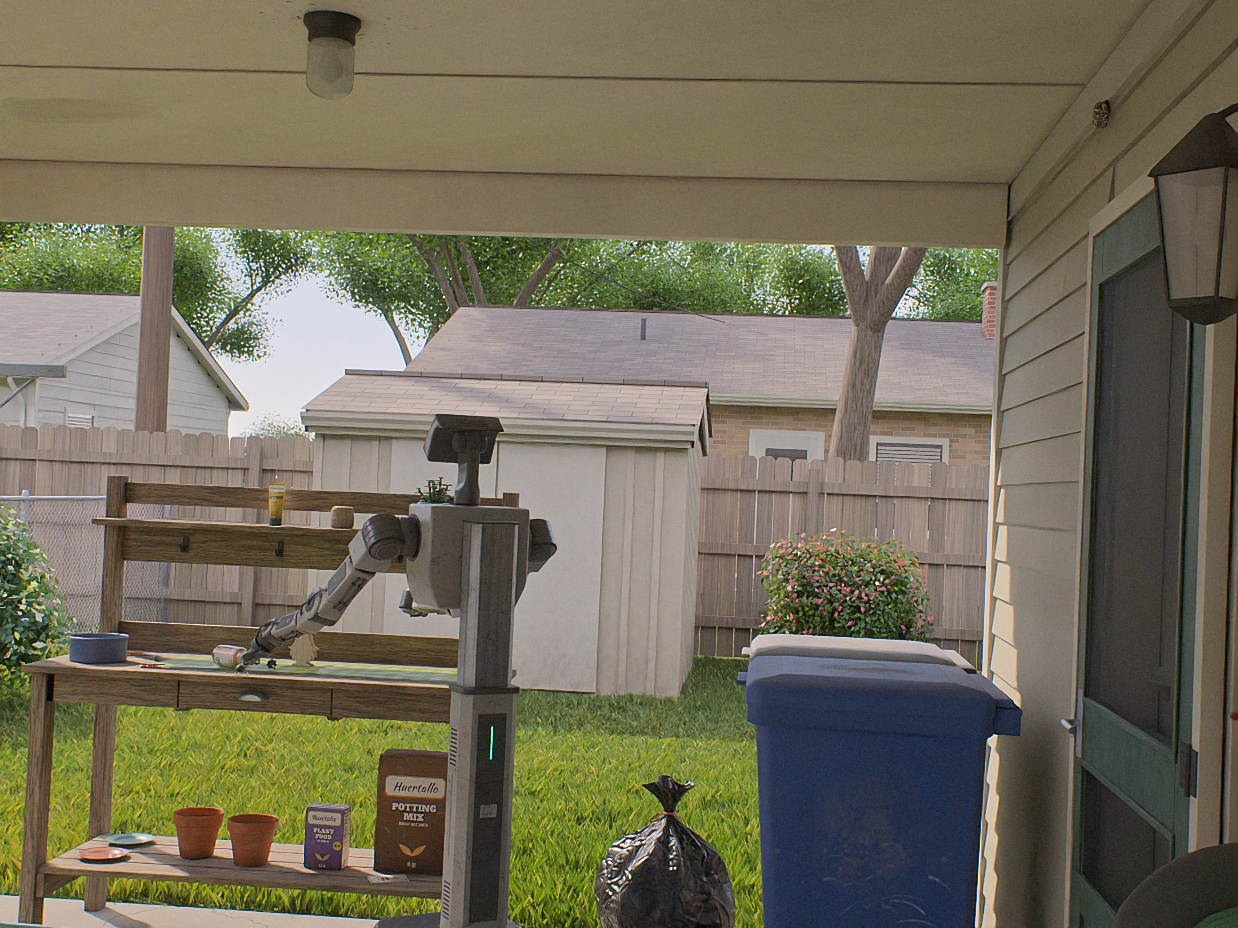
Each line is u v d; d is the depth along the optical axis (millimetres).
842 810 3675
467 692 3949
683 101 3960
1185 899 1622
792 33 3343
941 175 4721
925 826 3656
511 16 3308
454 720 3993
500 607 4010
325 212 5010
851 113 4011
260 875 4639
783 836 3691
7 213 5115
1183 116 2844
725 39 3407
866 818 3670
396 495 5060
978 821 3654
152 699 4622
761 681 3689
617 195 4917
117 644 4753
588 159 4703
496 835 3989
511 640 4036
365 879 4640
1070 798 3307
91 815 5087
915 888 3663
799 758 3682
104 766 5087
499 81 3812
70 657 4746
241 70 3852
